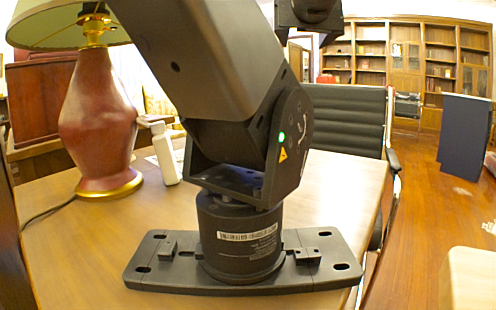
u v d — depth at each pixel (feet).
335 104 3.408
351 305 2.666
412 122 14.546
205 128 0.506
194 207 0.952
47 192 1.040
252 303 0.495
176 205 0.967
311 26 1.042
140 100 10.100
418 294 2.570
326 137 3.535
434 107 13.480
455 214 4.358
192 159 0.569
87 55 0.881
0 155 2.233
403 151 9.681
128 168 1.136
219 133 0.484
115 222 0.819
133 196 1.041
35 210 0.844
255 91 0.379
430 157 8.713
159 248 0.601
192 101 0.412
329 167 1.372
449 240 3.542
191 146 0.563
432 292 2.523
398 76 14.348
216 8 0.279
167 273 0.543
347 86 3.282
